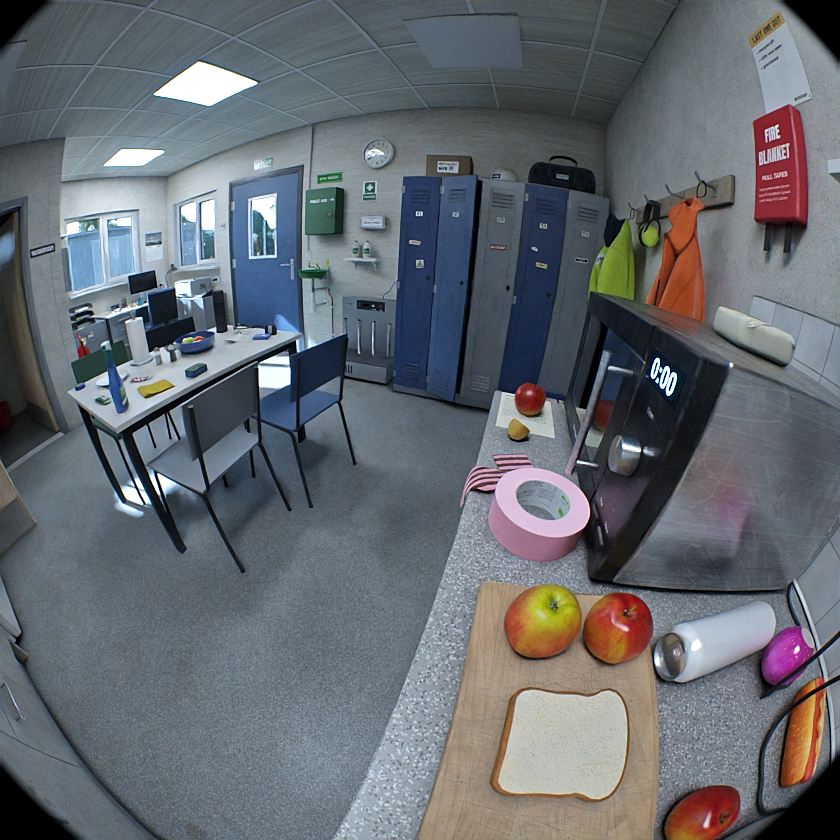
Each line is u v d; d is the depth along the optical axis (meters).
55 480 1.315
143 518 1.303
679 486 0.232
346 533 1.461
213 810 0.296
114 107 0.947
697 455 0.214
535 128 1.924
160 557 1.132
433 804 0.114
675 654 0.187
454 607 0.301
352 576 1.250
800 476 0.170
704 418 0.201
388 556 1.363
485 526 0.408
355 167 2.518
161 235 3.437
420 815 0.112
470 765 0.144
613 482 0.330
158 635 0.807
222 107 1.641
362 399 2.715
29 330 1.336
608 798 0.088
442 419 2.499
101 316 2.663
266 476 1.761
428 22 0.882
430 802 0.116
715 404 0.194
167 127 1.659
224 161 2.805
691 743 0.114
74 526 1.089
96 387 1.059
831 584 0.139
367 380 3.074
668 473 0.232
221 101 1.530
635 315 0.339
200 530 1.332
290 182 2.746
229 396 1.050
